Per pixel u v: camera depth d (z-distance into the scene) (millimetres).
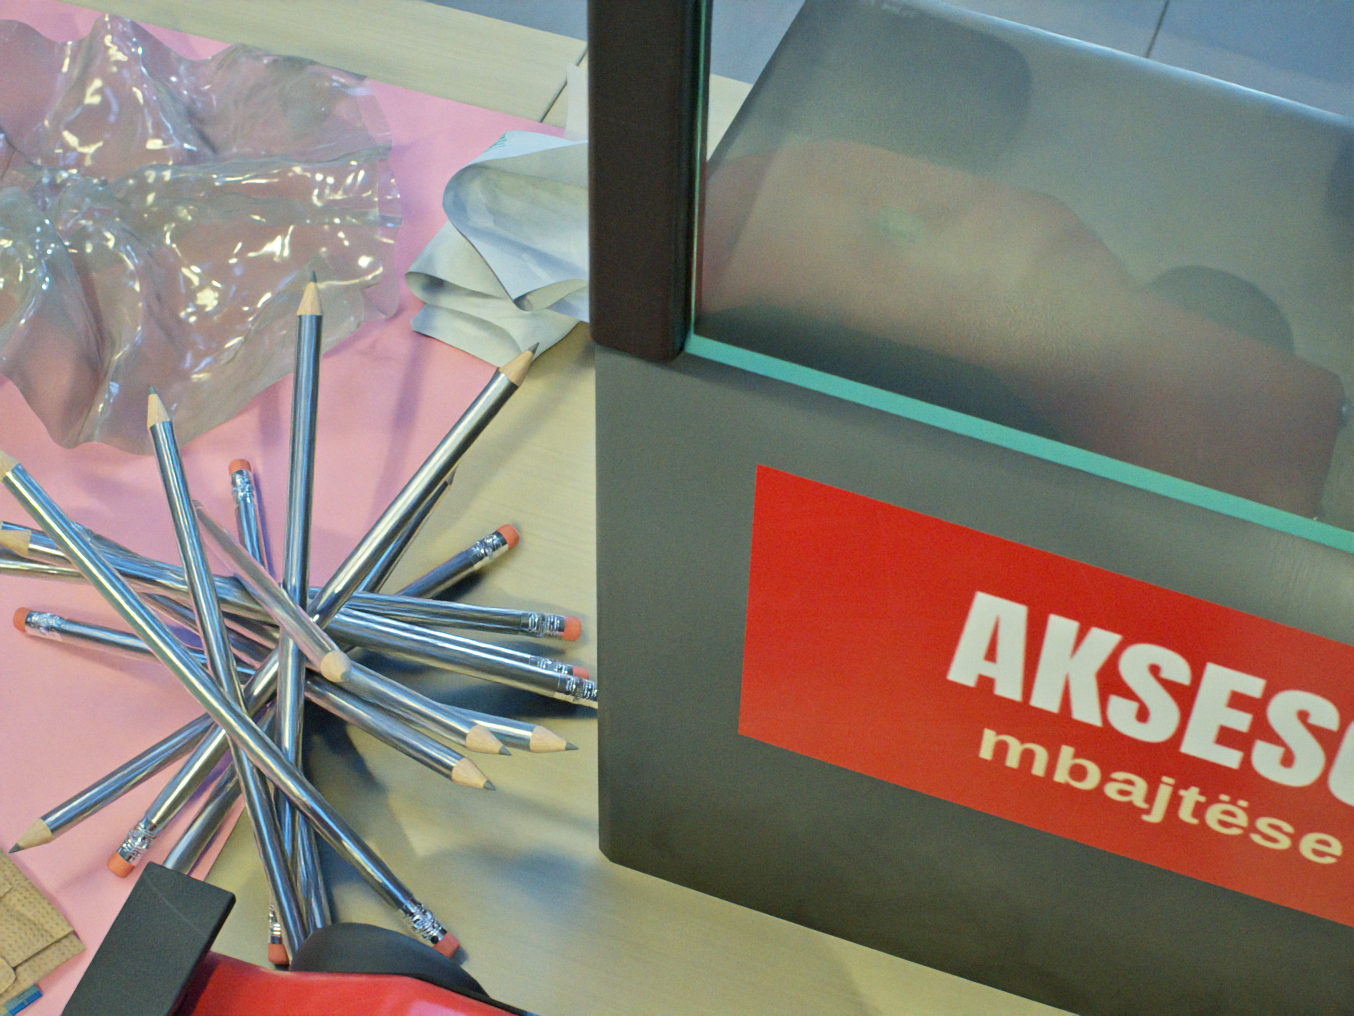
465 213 795
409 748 649
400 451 776
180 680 649
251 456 773
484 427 670
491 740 640
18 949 652
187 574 667
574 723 714
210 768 671
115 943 546
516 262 782
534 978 661
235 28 909
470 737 641
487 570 749
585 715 716
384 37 906
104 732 706
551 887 679
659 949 667
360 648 729
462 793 698
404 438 779
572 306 796
